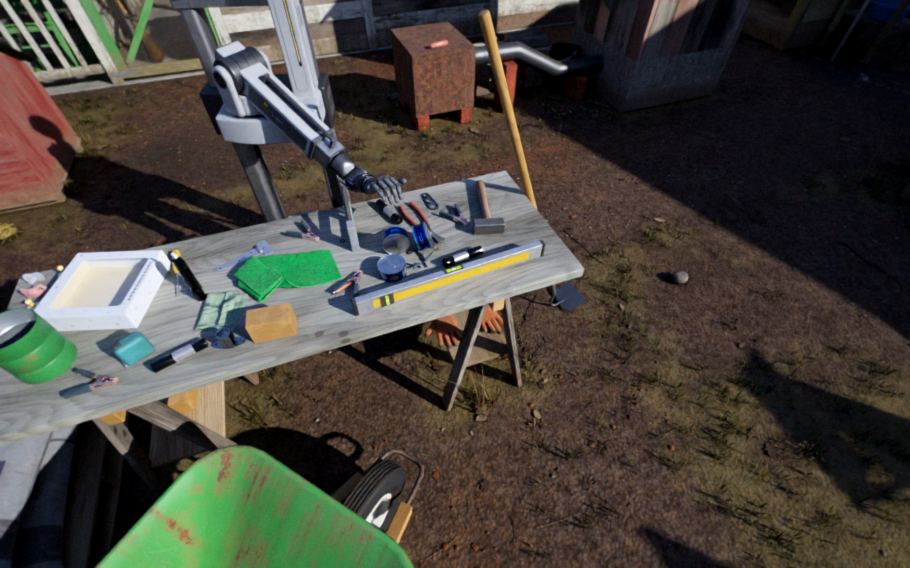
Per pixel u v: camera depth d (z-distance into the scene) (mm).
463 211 1507
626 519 1549
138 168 3065
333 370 1963
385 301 1204
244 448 1074
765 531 1522
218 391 1605
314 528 987
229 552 1071
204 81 4027
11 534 1231
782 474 1652
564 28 4942
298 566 1000
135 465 1312
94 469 1552
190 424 1330
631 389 1894
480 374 1947
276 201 2103
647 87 3488
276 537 1023
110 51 3786
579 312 2181
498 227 1405
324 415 1818
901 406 1834
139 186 2918
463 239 1410
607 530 1526
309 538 989
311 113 1460
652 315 2168
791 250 2476
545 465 1677
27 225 2652
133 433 1770
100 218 2692
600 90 3747
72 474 1662
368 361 1993
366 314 1204
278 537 1021
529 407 1839
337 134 3369
